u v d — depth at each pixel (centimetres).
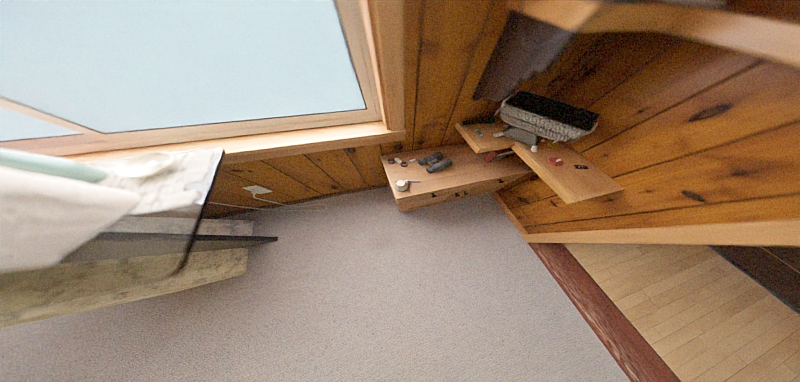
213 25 35.2
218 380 70.2
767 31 25.5
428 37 40.3
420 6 34.5
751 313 95.3
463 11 37.1
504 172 83.5
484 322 86.2
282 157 69.0
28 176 28.9
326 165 83.0
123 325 78.2
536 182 90.8
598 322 88.1
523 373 76.4
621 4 26.4
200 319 80.9
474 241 110.3
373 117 69.7
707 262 111.0
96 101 42.5
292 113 59.6
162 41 35.6
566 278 99.6
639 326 88.9
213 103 49.9
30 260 30.1
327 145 67.4
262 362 73.9
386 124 65.5
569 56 56.1
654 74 44.8
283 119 60.6
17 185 27.6
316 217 113.8
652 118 47.4
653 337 86.6
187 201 41.6
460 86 56.8
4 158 33.0
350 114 66.0
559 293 95.7
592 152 63.1
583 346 83.0
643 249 113.7
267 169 74.2
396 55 41.3
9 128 45.6
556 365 78.5
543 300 93.3
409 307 88.1
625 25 30.0
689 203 46.2
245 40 38.6
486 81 53.3
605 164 60.6
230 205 90.7
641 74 46.7
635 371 78.1
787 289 97.8
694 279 104.3
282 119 60.5
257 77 46.3
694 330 89.3
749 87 34.6
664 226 52.0
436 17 36.9
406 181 72.7
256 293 87.9
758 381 79.3
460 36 41.8
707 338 87.6
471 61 49.1
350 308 86.5
